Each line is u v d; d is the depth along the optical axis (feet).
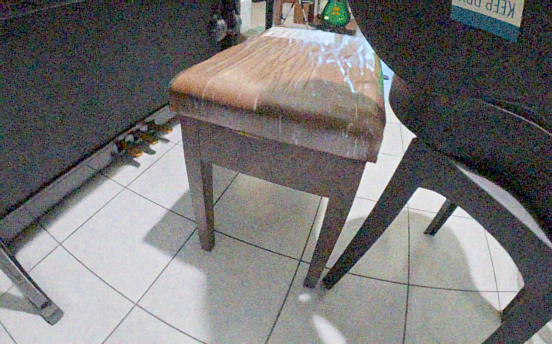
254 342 1.405
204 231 2.010
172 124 4.054
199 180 1.751
